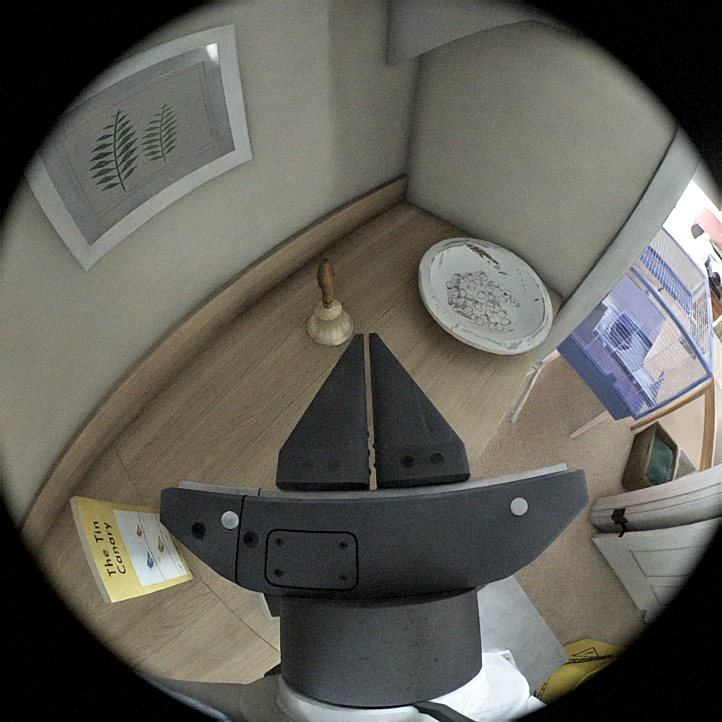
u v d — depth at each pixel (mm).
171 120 200
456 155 532
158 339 408
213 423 428
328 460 91
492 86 351
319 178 473
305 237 534
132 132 173
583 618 809
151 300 356
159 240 311
